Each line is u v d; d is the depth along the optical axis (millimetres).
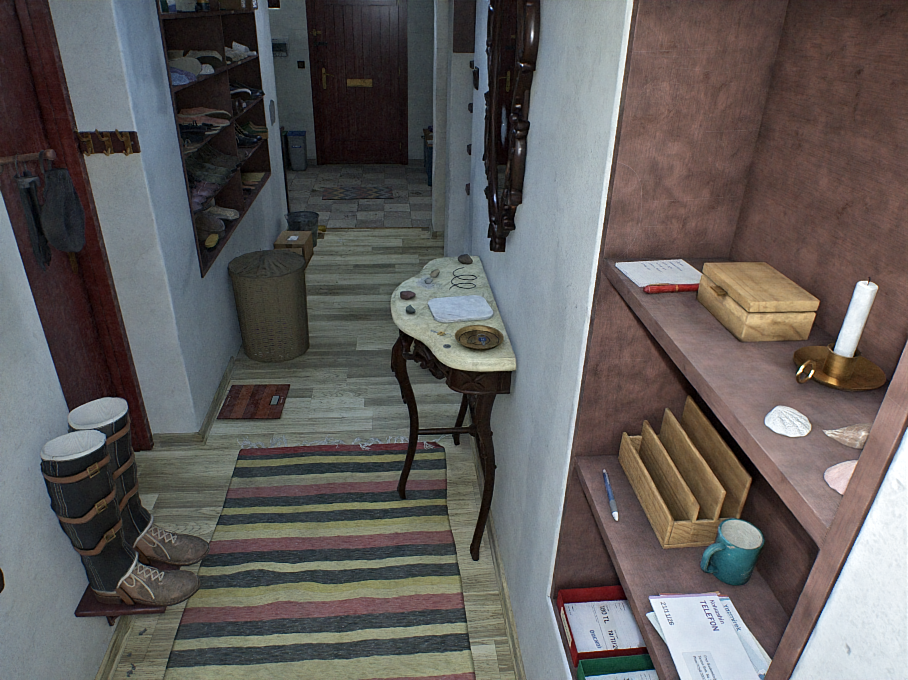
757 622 962
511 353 1844
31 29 1969
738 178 1060
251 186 4287
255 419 3017
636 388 1247
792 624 588
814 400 717
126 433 1661
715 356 803
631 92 976
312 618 2045
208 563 2232
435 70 4776
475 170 2684
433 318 2033
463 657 1939
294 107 7327
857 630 495
